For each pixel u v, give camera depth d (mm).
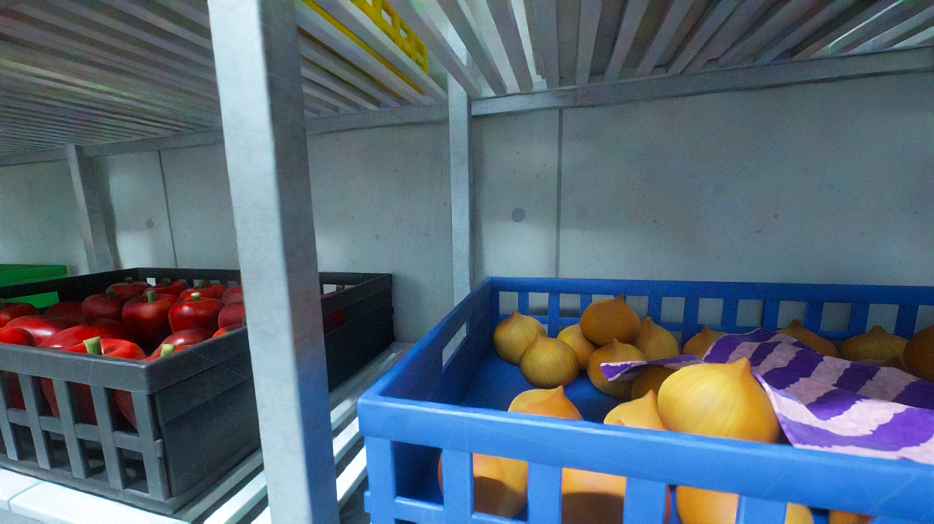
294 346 204
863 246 473
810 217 483
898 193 454
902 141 445
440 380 342
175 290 699
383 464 210
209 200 772
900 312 445
